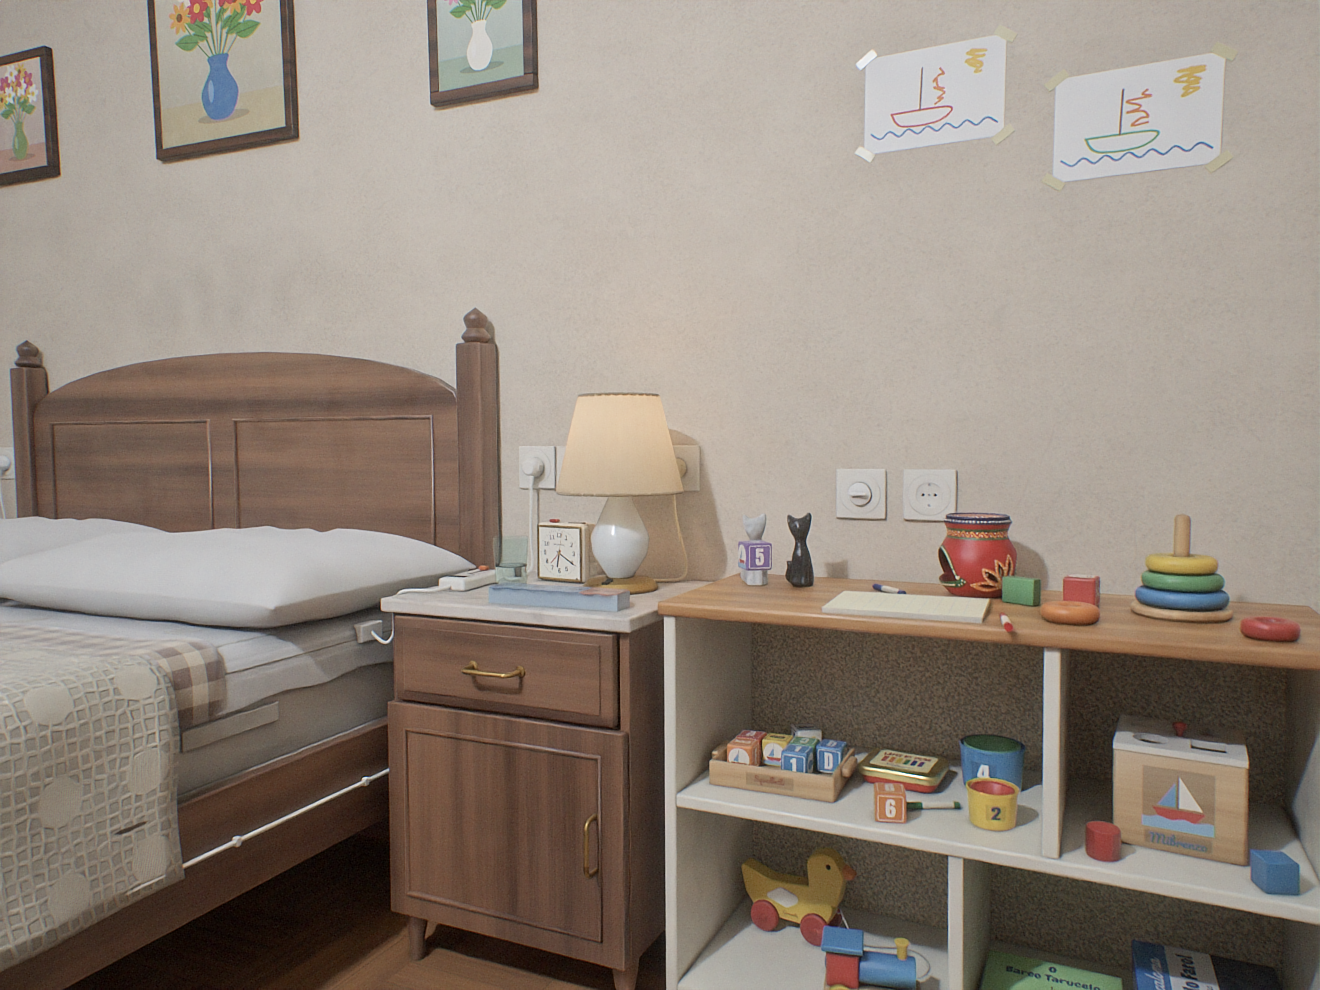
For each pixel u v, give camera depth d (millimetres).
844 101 1540
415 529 1904
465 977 1513
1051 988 1288
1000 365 1461
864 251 1539
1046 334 1431
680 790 1370
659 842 1453
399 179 1932
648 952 1580
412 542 1746
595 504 1780
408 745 1506
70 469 2346
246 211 2117
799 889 1493
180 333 2228
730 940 1486
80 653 1290
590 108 1738
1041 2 1411
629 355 1732
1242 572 1342
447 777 1476
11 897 1046
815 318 1580
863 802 1323
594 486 1482
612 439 1492
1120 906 1414
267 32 2035
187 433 2167
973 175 1463
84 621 1559
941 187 1484
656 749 1437
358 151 1973
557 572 1675
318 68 2005
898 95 1503
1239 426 1333
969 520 1349
